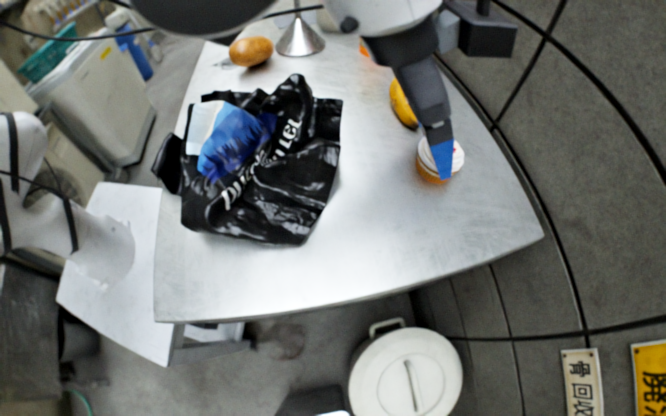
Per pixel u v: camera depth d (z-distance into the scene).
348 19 0.129
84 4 0.854
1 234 0.139
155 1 0.065
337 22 0.144
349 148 0.341
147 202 0.508
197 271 0.261
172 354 0.369
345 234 0.282
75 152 0.871
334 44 0.496
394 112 0.379
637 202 0.126
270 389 0.815
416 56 0.154
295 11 0.189
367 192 0.308
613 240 0.164
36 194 0.606
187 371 0.827
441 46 0.161
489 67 0.337
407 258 0.268
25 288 0.441
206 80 0.442
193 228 0.242
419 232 0.282
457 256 0.266
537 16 0.192
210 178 0.255
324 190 0.297
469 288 0.537
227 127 0.264
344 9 0.125
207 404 0.762
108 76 0.951
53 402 0.490
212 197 0.247
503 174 0.322
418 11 0.115
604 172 0.172
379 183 0.314
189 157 0.291
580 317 0.213
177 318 0.234
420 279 0.256
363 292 0.251
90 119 0.913
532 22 0.207
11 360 0.264
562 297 0.253
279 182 0.296
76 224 0.293
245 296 0.250
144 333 0.368
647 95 0.086
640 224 0.123
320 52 0.476
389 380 0.527
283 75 0.433
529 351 0.314
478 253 0.267
